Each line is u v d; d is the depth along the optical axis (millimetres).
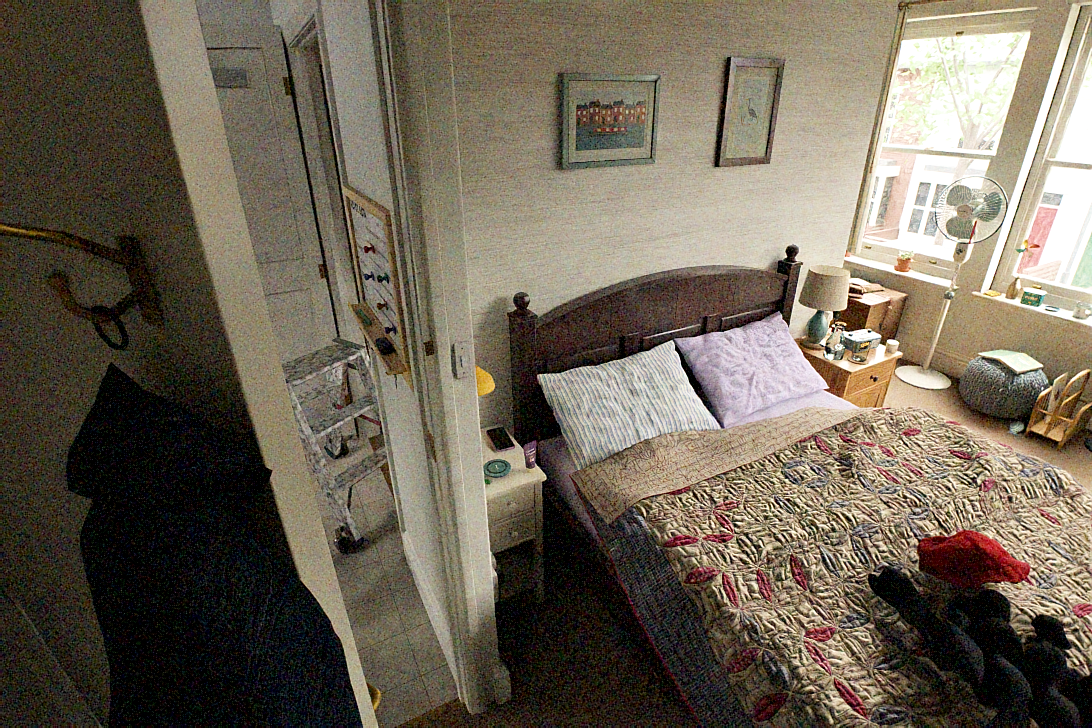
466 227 1776
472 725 1669
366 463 2443
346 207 1618
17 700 1002
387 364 1319
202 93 331
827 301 2549
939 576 1334
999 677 1054
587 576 1871
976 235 3216
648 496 1628
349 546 2352
